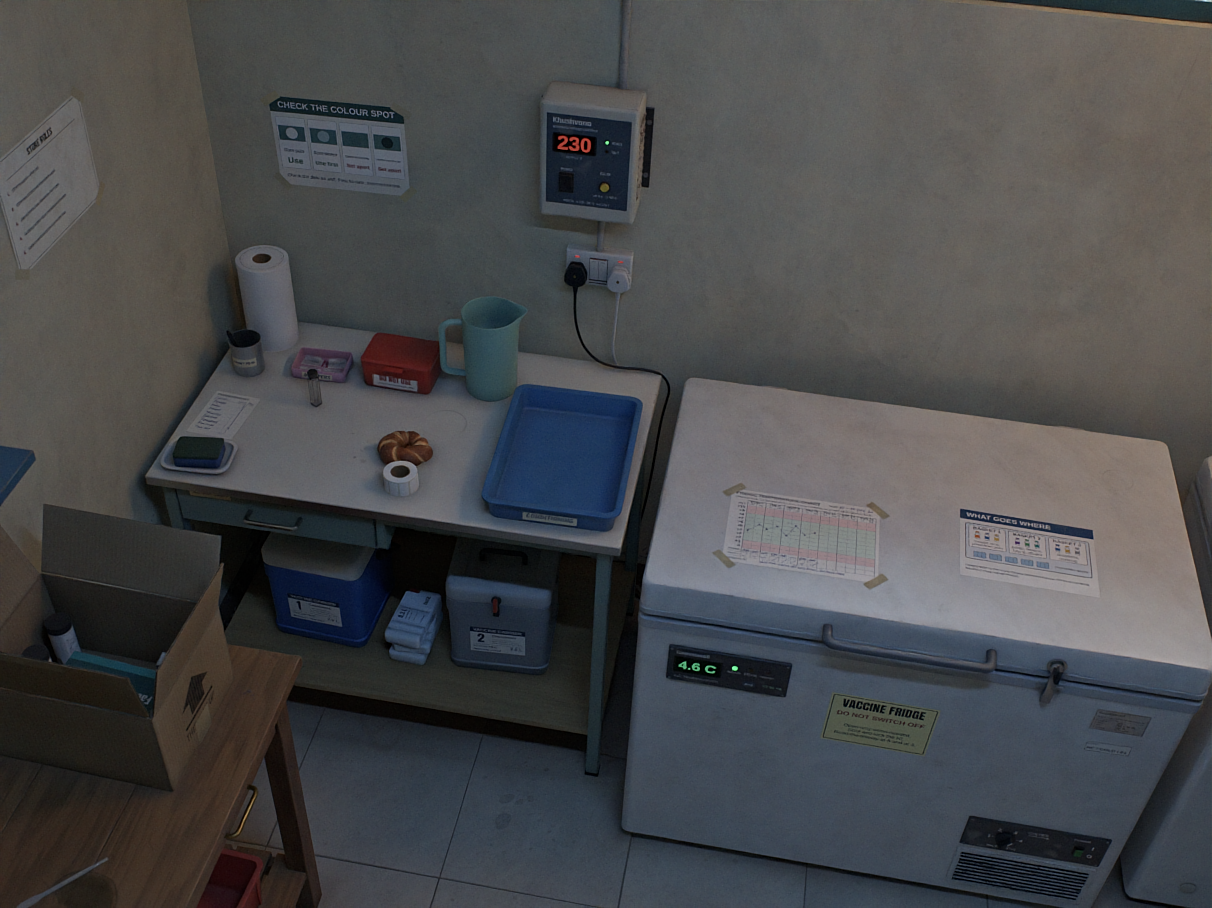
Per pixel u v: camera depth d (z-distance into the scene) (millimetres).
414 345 2994
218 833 2143
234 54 2774
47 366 2389
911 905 2955
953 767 2676
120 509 2753
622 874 2988
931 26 2477
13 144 2184
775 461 2763
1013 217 2698
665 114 2688
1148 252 2695
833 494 2692
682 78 2631
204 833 2142
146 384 2787
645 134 2716
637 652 2632
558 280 2997
